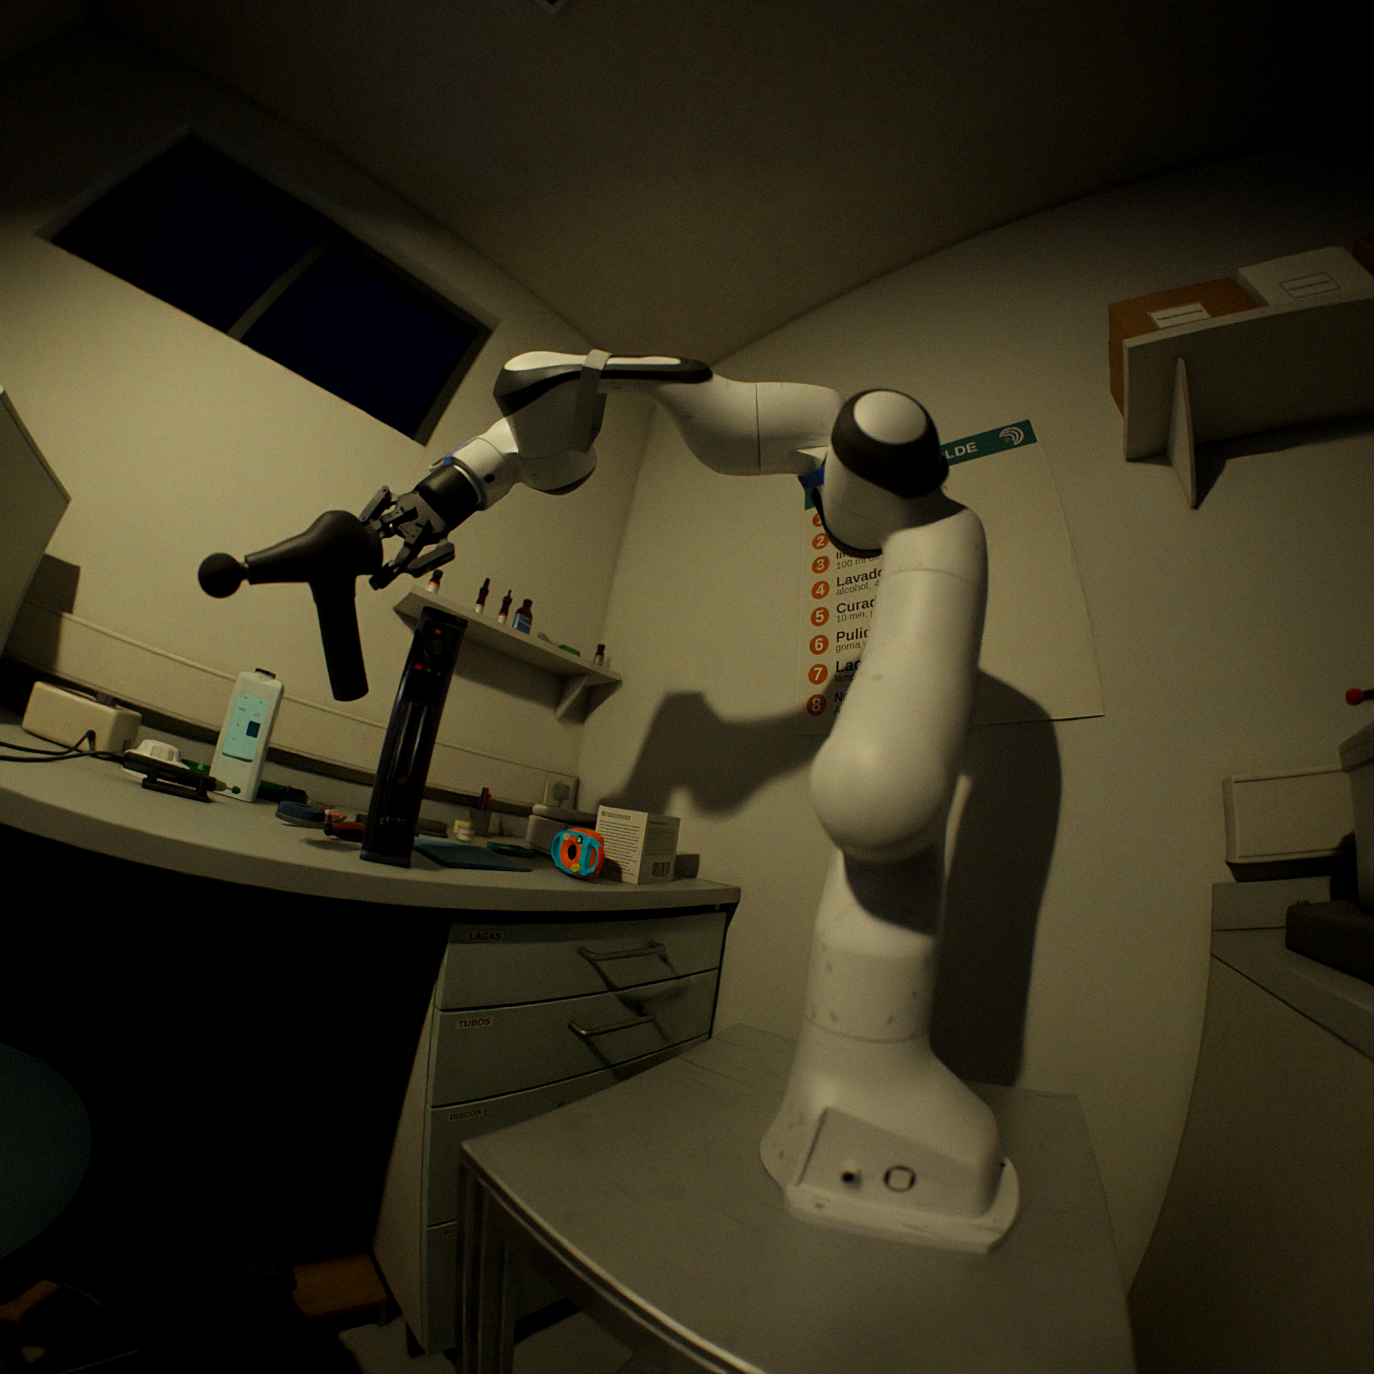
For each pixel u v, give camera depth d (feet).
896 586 1.294
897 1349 0.299
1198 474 1.585
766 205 3.262
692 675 3.692
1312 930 0.572
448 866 1.767
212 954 1.843
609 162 2.982
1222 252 1.443
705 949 2.531
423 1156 1.192
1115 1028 1.233
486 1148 0.796
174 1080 1.393
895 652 1.197
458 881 1.549
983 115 2.009
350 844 1.634
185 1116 1.370
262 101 1.793
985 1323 0.306
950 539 1.240
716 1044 1.631
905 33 1.599
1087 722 1.783
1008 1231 0.513
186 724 2.029
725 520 4.049
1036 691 1.983
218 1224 0.899
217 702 2.099
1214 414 1.392
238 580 1.080
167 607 1.981
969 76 1.757
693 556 4.180
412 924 1.735
